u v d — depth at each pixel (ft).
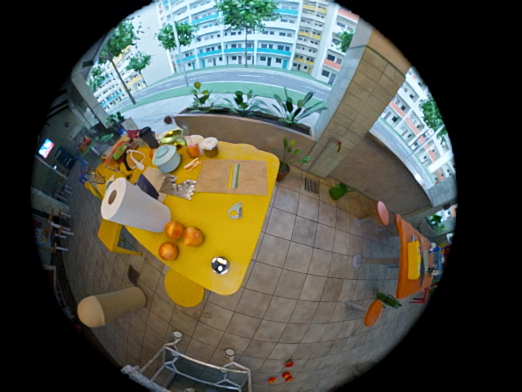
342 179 4.244
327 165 3.756
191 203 1.362
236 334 2.034
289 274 2.954
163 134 1.741
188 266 1.043
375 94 0.900
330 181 4.432
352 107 1.592
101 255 2.627
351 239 3.274
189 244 0.985
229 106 3.679
